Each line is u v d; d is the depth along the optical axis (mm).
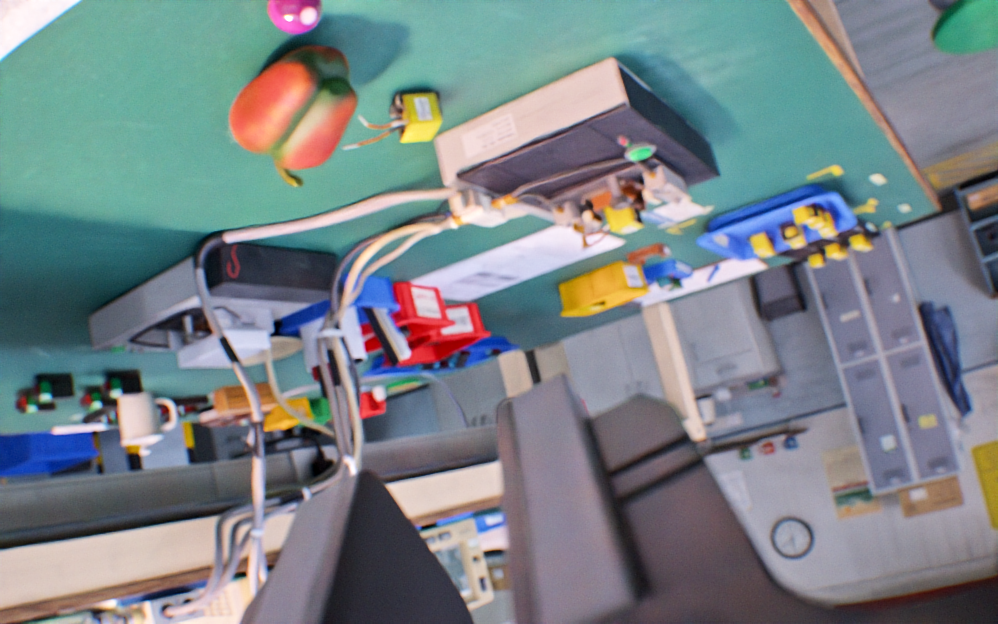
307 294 958
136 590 703
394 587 66
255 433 761
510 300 1517
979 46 1432
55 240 739
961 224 5164
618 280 1402
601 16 590
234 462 1089
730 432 6033
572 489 52
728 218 1250
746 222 1216
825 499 5602
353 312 1152
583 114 661
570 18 583
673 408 64
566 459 56
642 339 5899
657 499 54
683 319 5730
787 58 731
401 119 652
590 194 815
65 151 583
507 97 691
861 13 2295
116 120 562
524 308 1623
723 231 1234
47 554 648
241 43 513
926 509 4867
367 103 641
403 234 938
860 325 5106
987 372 5028
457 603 79
